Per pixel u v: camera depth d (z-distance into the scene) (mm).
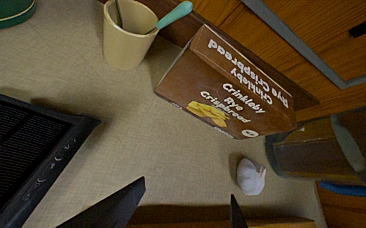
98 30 220
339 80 345
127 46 169
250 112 193
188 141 223
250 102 177
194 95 196
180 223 166
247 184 213
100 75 194
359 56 299
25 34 168
